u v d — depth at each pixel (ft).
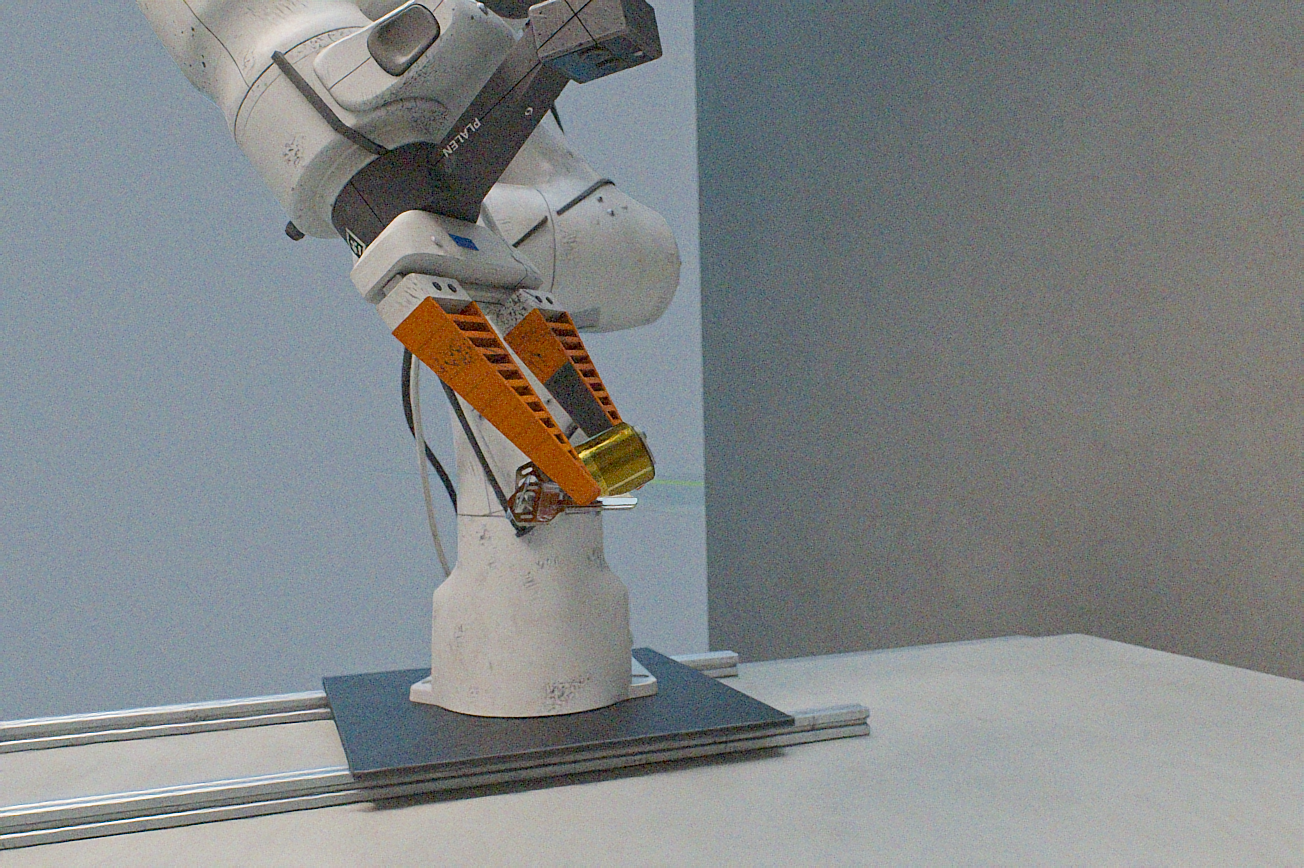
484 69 1.596
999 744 2.507
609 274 2.668
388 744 2.306
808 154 9.660
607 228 2.670
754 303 10.694
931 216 8.010
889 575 8.607
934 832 1.957
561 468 1.436
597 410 1.640
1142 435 6.210
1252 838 1.893
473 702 2.543
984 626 7.538
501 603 2.556
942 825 1.991
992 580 7.450
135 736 2.723
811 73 9.585
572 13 1.446
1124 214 6.302
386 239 1.409
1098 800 2.108
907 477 8.354
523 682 2.522
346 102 1.499
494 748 2.256
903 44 8.294
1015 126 7.148
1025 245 7.081
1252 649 5.570
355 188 1.540
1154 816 2.013
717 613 11.640
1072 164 6.678
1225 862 1.790
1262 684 3.040
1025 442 7.117
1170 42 5.975
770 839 1.941
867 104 8.769
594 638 2.612
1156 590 6.138
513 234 2.535
